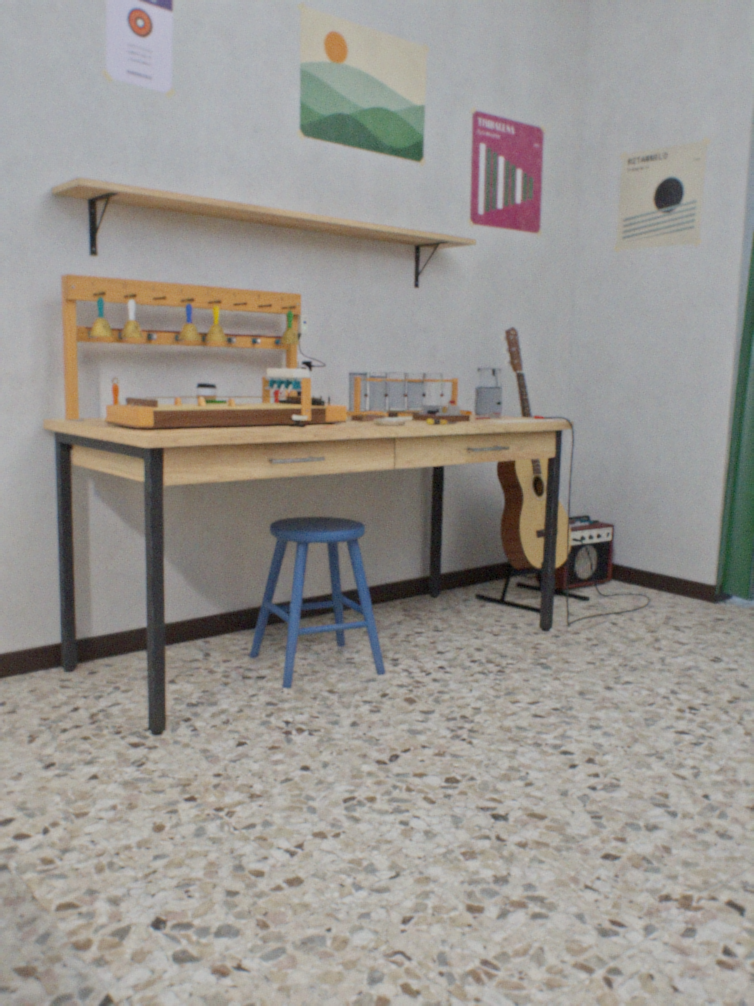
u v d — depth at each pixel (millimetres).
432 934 1485
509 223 3777
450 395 3682
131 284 2616
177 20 2733
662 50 3675
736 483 3638
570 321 4118
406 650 2976
